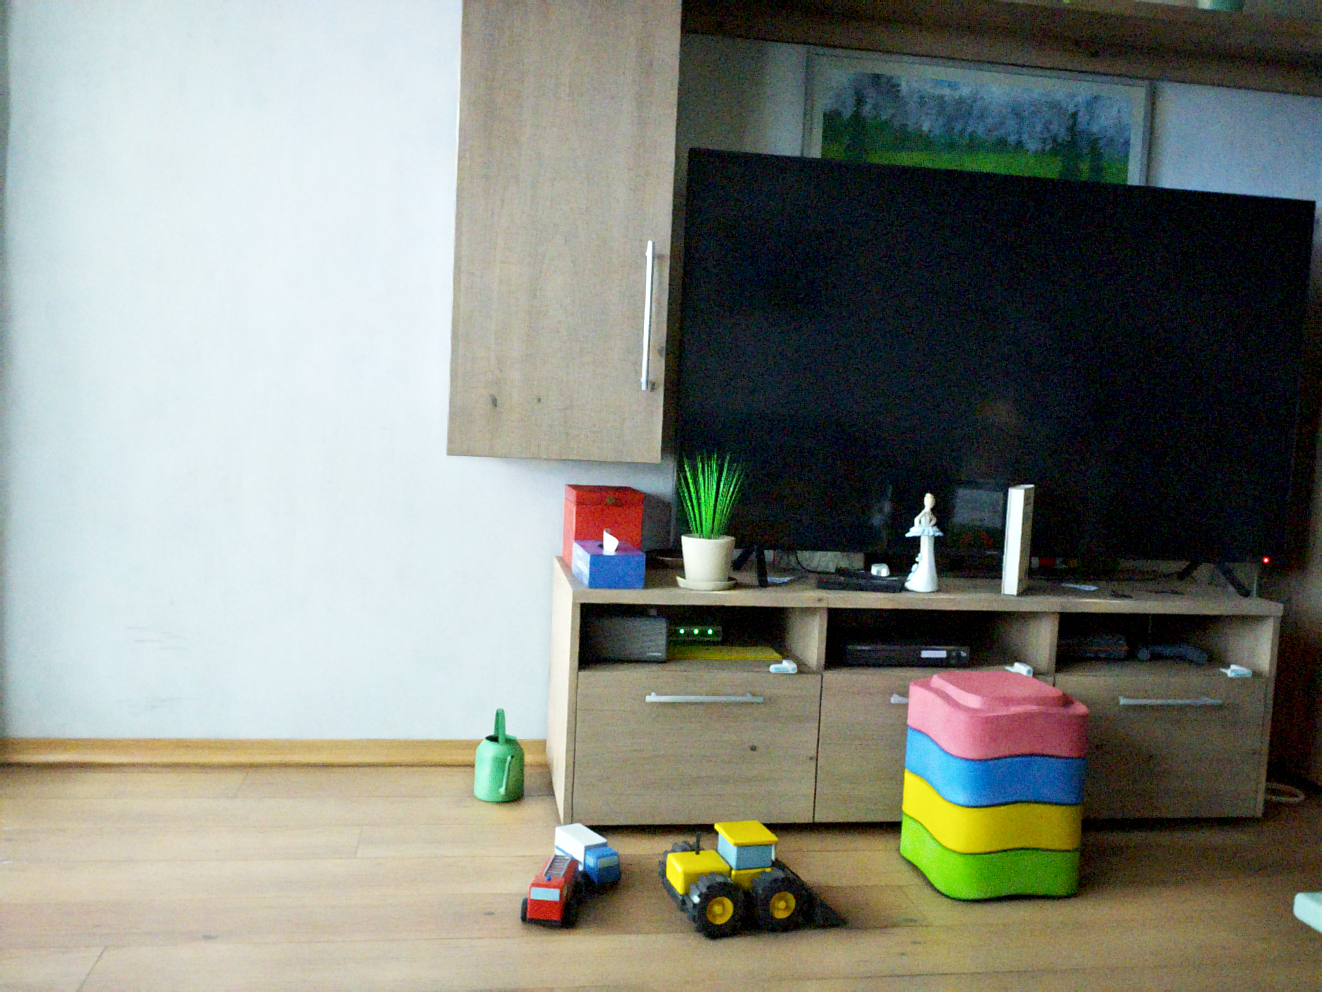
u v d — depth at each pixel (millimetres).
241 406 2722
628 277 2488
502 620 2862
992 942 2035
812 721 2471
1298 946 2071
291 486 2756
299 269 2716
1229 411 2776
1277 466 2808
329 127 2699
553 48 2422
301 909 2035
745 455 2600
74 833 2318
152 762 2742
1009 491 2542
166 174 2652
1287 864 2460
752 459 2604
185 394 2700
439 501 2813
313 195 2706
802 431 2616
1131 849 2506
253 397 2725
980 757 2174
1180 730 2609
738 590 2454
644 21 2446
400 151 2728
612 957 1916
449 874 2213
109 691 2732
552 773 2681
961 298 2647
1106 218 2685
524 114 2425
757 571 2545
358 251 2733
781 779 2472
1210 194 2720
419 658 2838
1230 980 1933
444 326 2779
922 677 2502
